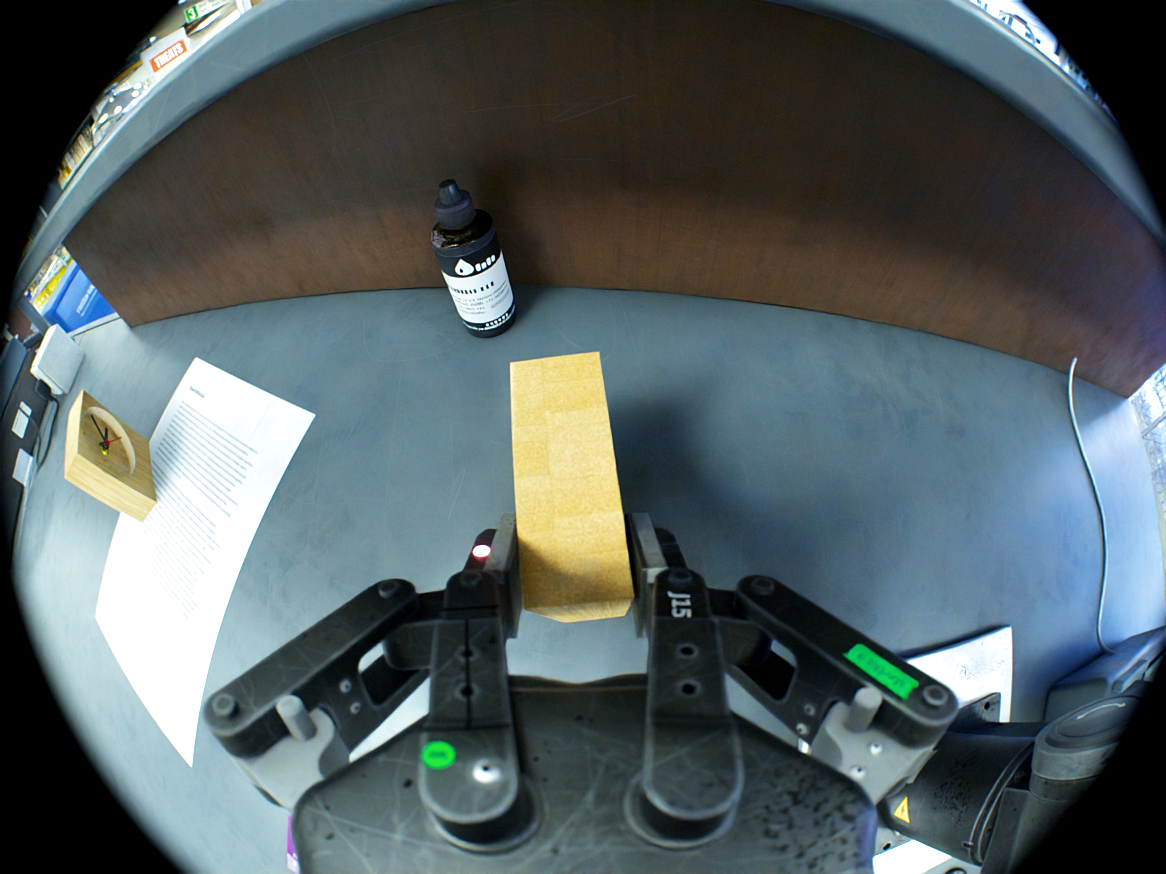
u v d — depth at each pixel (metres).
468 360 0.271
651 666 0.063
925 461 0.230
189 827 0.107
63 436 0.272
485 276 0.231
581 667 0.191
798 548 0.212
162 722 0.149
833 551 0.210
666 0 0.117
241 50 0.052
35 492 0.230
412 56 0.143
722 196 0.213
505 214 0.239
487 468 0.238
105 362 0.320
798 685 0.074
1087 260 0.148
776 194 0.205
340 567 0.213
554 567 0.116
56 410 0.292
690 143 0.186
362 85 0.153
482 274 0.229
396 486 0.235
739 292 0.279
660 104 0.168
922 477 0.225
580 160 0.203
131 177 0.149
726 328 0.276
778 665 0.091
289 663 0.060
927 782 0.112
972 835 0.063
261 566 0.212
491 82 0.161
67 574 0.187
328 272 0.285
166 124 0.062
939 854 0.105
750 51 0.134
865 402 0.249
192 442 0.253
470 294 0.239
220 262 0.263
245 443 0.250
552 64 0.152
